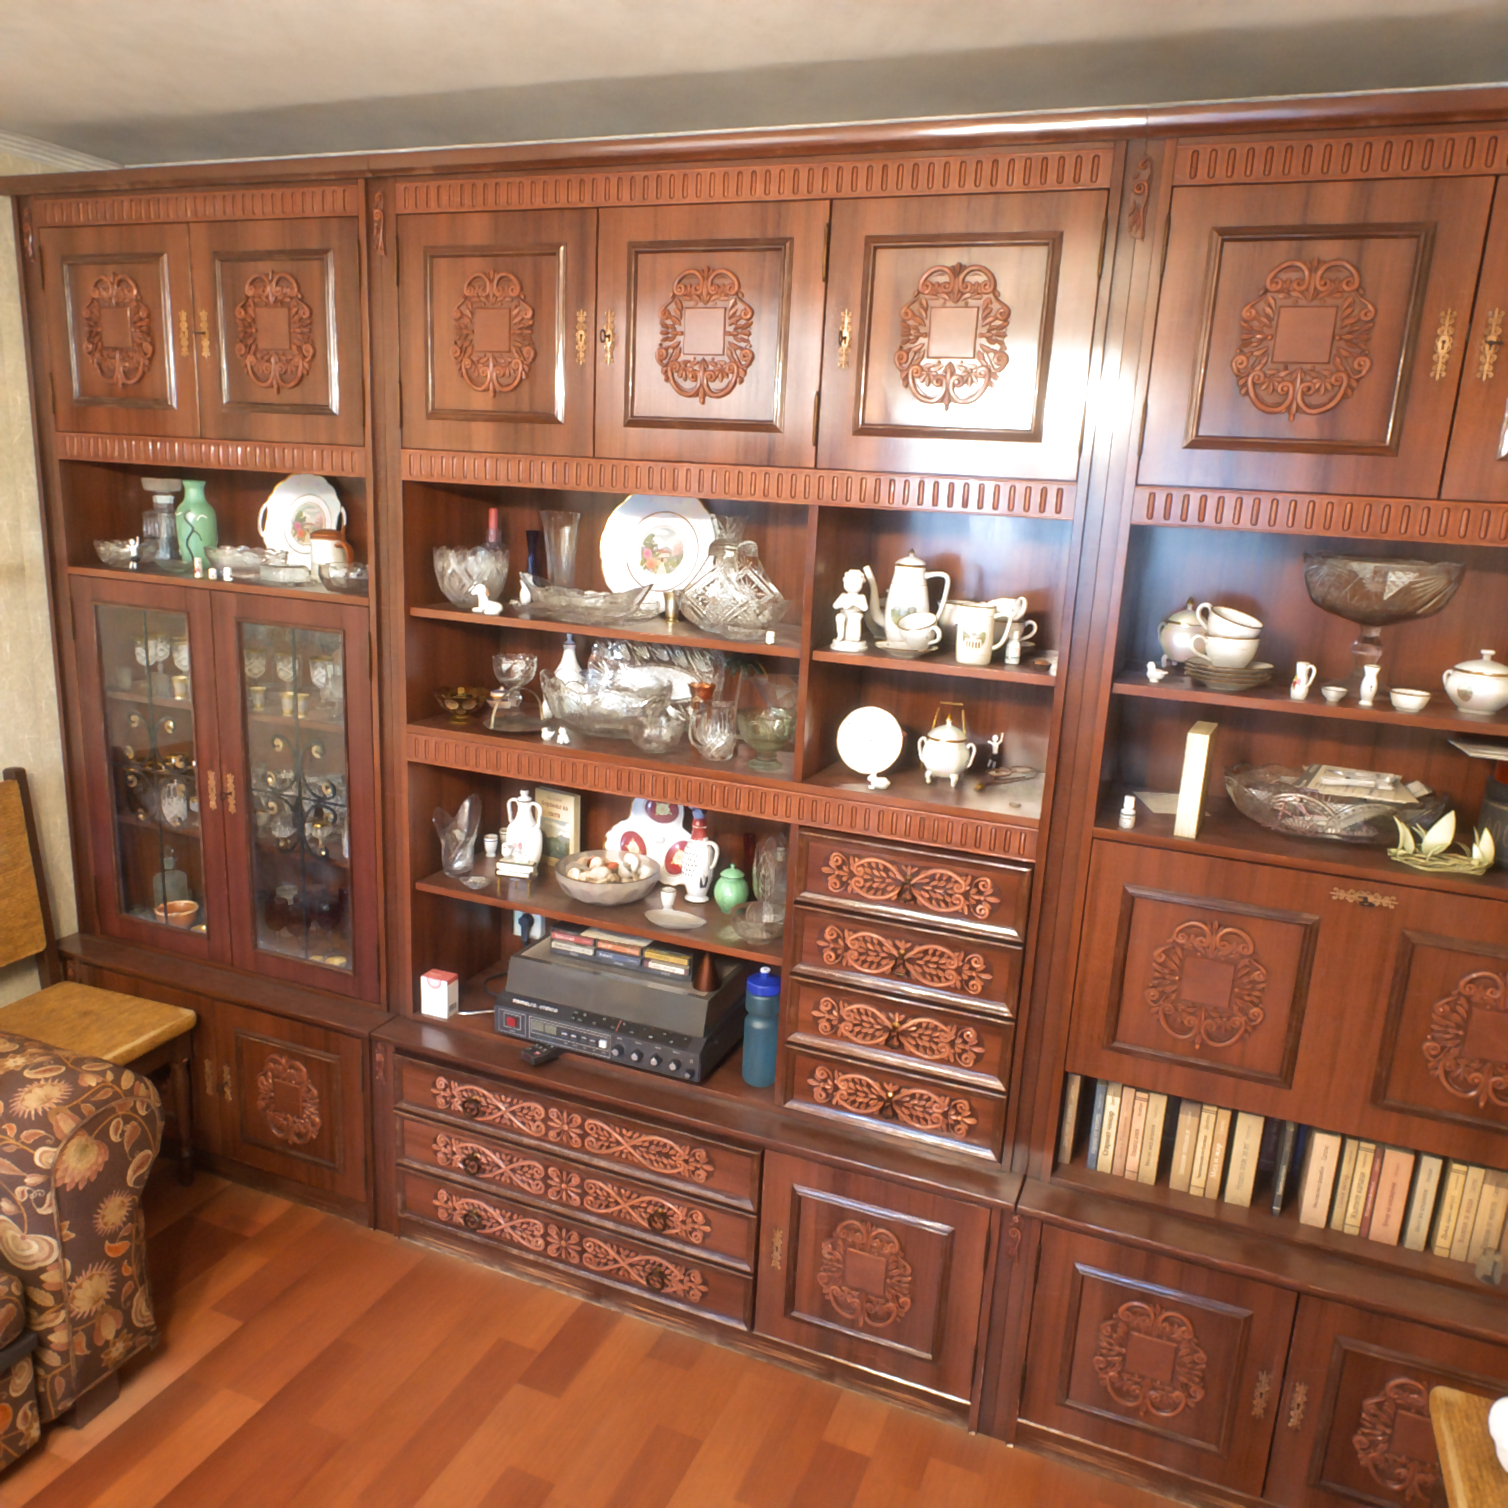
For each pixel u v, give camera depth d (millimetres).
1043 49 1854
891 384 2014
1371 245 1715
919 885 2174
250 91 2287
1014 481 1969
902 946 2208
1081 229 1855
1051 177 1856
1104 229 1836
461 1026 2663
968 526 2365
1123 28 1753
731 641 2242
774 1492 2145
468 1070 2594
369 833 2650
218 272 2488
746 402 2117
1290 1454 2064
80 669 2891
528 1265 2649
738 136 2005
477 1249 2698
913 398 2005
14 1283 1986
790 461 2109
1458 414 1717
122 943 3034
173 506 3093
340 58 2069
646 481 2222
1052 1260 2160
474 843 2850
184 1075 2869
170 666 3152
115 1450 2161
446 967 2811
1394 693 1857
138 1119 2171
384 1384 2347
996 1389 2270
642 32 1871
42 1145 2014
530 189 2191
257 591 2629
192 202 2484
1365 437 1767
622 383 2200
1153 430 1874
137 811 2930
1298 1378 2031
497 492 2745
